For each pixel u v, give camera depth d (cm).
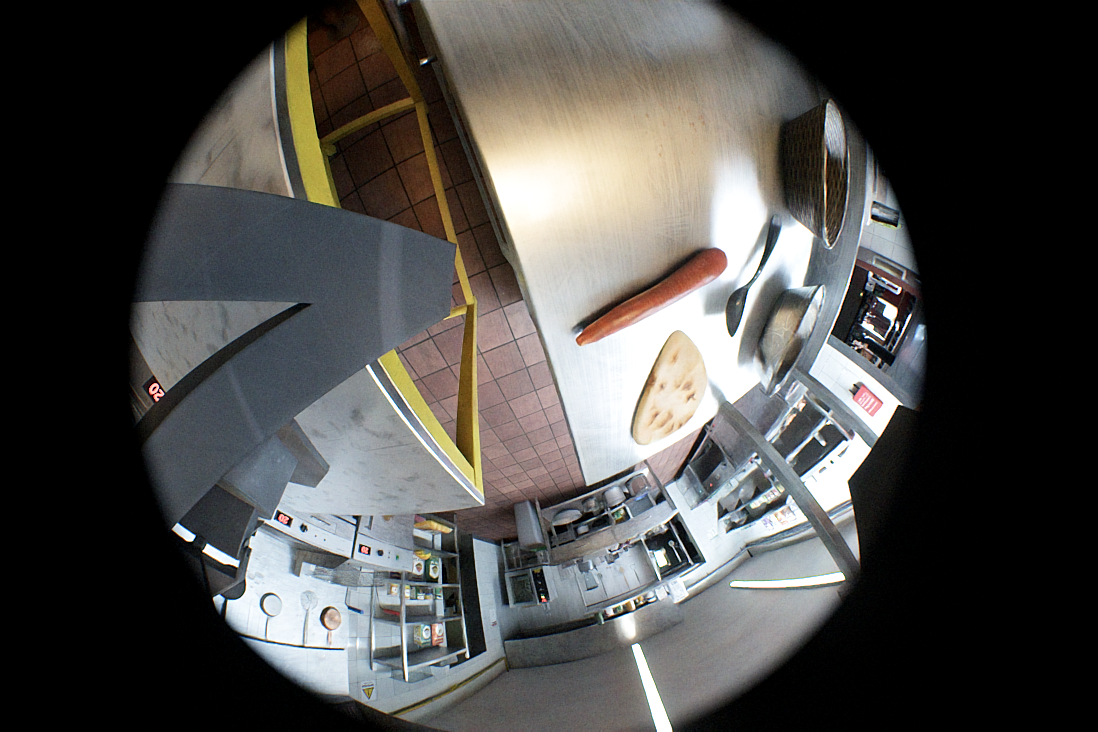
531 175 11.0
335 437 15.9
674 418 29.9
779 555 117.3
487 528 303.4
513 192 11.4
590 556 174.2
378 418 15.6
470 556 276.0
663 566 490.4
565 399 22.0
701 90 7.2
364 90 38.0
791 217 14.6
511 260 54.1
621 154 10.7
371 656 49.1
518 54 6.1
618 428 27.8
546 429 170.3
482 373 128.4
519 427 161.9
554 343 18.1
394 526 112.6
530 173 10.9
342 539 71.0
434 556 181.7
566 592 284.7
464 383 48.2
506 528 319.4
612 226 13.6
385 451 18.0
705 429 262.4
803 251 18.4
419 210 76.2
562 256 14.3
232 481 6.7
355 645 49.0
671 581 134.3
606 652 134.2
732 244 15.9
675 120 9.1
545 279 15.0
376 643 63.0
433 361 117.3
